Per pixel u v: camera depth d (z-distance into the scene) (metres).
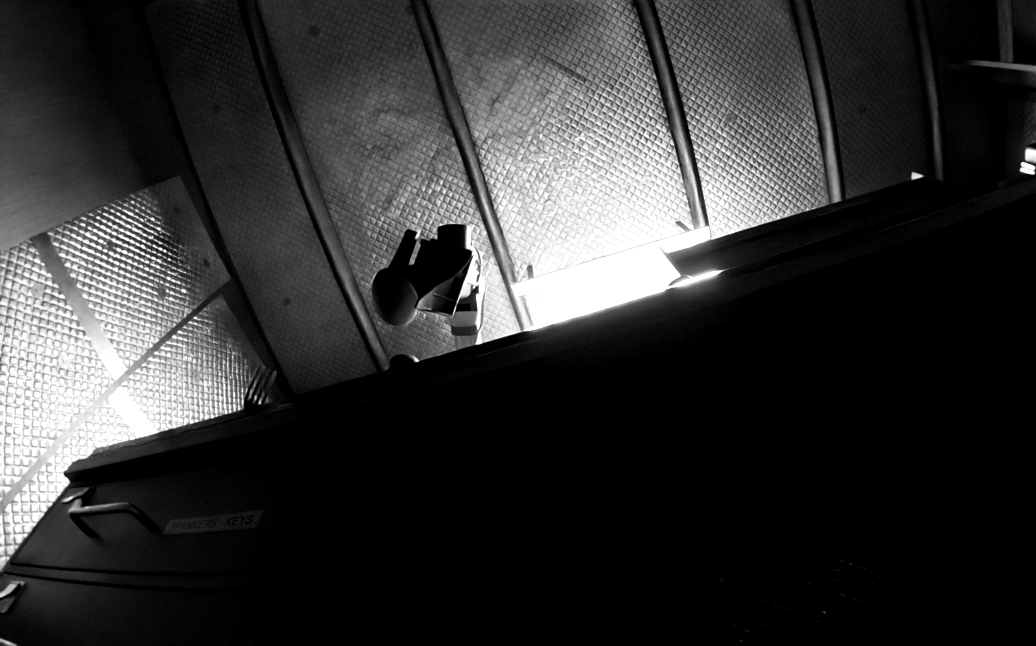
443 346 1.535
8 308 0.609
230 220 1.388
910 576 0.546
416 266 0.688
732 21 1.202
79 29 0.843
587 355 0.422
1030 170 0.491
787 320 0.418
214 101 1.244
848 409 0.482
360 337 1.529
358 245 1.429
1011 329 0.337
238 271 1.451
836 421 0.489
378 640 0.368
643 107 1.299
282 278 1.460
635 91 1.282
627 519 0.538
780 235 1.056
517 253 1.442
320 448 0.423
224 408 1.236
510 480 0.493
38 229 0.715
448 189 1.376
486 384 0.431
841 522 0.601
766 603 0.633
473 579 0.589
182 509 0.384
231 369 1.320
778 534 0.592
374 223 1.406
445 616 0.515
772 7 1.181
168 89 1.214
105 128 0.953
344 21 1.185
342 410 0.439
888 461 0.542
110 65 0.973
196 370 1.165
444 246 0.661
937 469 0.494
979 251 0.365
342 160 1.336
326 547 0.357
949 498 0.469
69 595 0.287
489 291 1.479
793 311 0.413
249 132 1.289
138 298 1.004
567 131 1.323
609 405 0.450
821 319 0.420
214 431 0.475
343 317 1.506
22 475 0.555
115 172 0.983
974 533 0.414
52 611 0.267
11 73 0.633
